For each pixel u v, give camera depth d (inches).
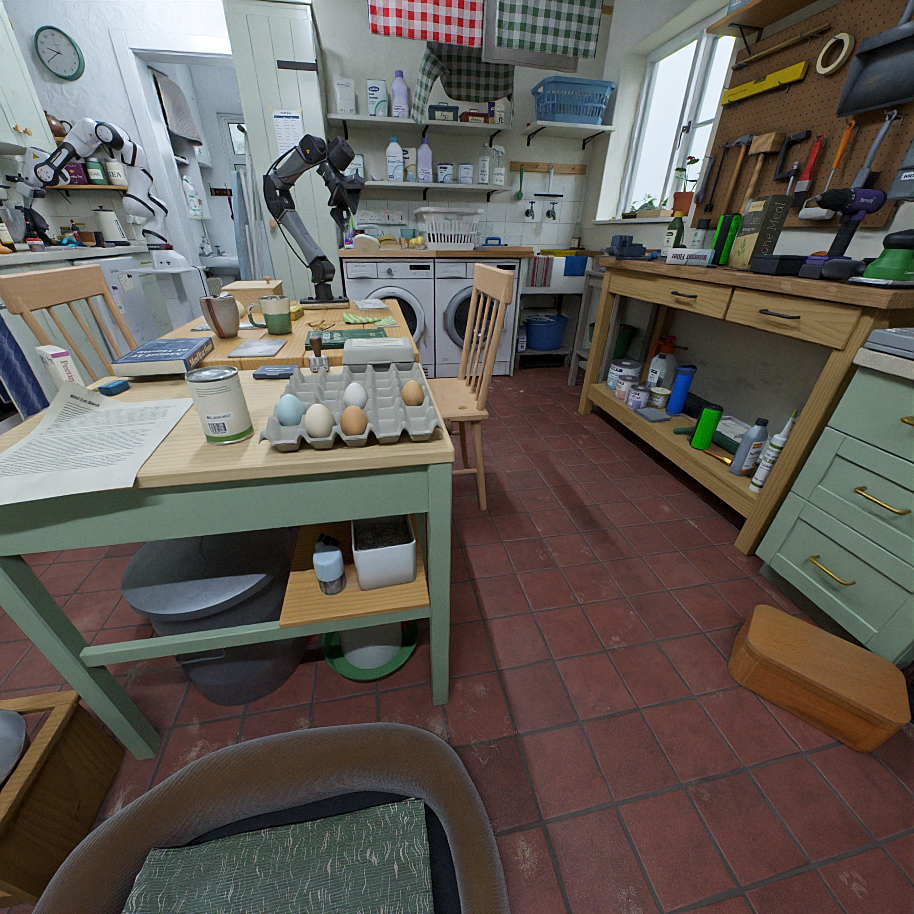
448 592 29.05
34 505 20.13
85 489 19.02
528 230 123.71
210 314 39.57
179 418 25.58
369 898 23.39
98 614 45.13
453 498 66.21
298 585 30.91
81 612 45.30
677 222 76.40
